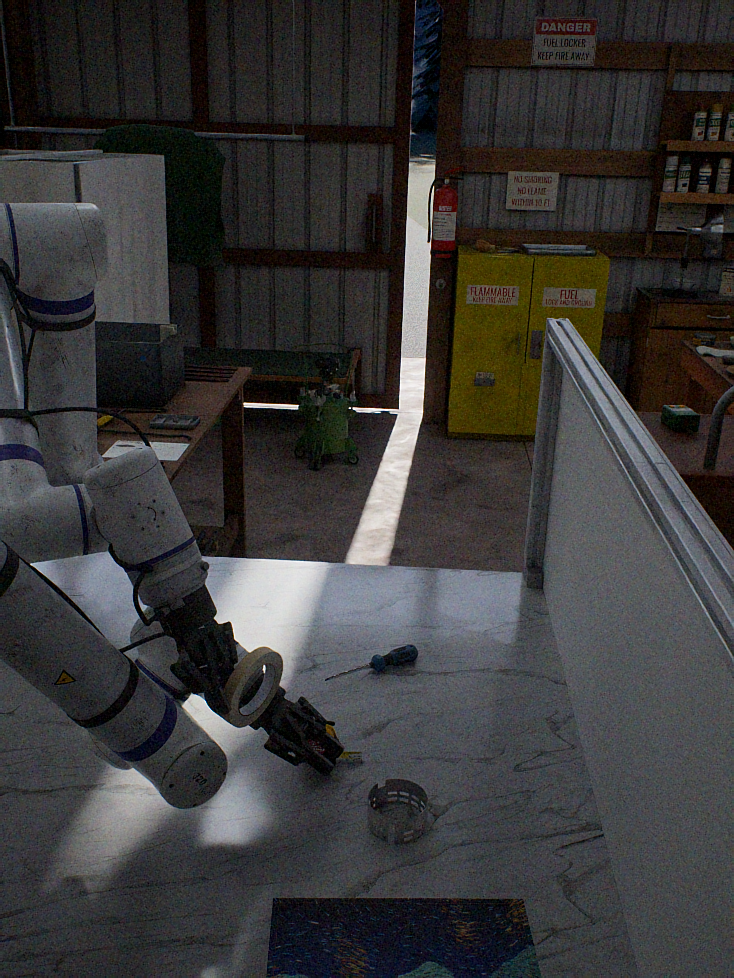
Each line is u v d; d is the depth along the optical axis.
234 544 4.101
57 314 1.655
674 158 5.442
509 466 5.432
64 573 2.193
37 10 5.700
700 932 0.964
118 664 1.195
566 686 1.803
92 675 1.157
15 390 1.387
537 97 5.597
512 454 5.632
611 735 1.406
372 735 1.643
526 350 5.632
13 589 1.068
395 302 6.122
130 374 3.310
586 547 1.670
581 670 1.664
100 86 5.819
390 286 6.087
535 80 5.583
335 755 1.467
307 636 1.952
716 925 0.918
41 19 5.727
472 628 2.001
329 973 1.184
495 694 1.771
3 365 1.402
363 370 6.335
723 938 0.897
